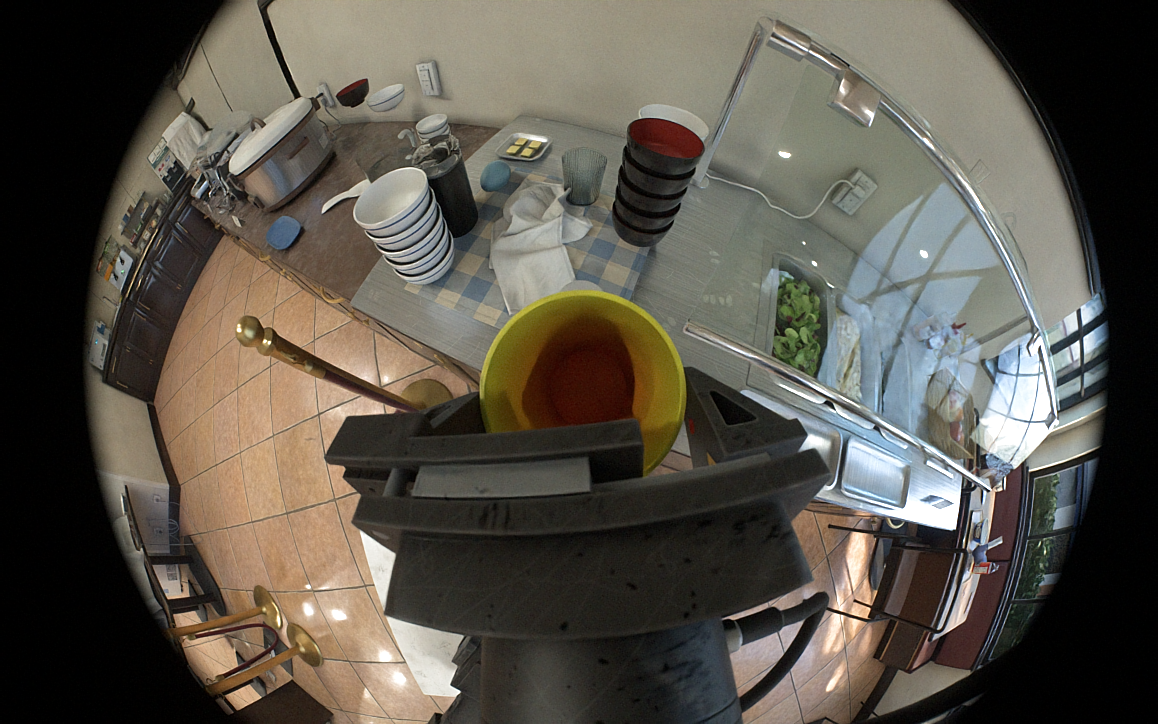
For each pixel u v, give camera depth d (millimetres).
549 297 114
